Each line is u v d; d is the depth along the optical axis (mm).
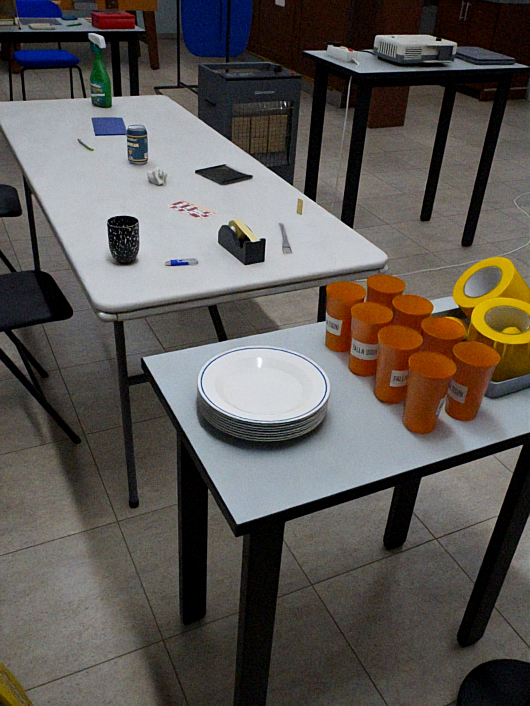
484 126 5907
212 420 1079
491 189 4491
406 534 1855
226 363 1170
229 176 2145
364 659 1584
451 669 1575
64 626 1609
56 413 2057
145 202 1922
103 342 2655
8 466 2048
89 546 1813
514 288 1292
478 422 1159
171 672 1528
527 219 4064
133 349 2626
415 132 5598
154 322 2805
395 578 1785
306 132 5397
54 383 2412
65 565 1757
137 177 2093
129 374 2485
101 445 2152
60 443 2149
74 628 1606
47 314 1940
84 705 1454
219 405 1065
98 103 2769
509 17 6390
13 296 2012
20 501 1933
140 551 1809
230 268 1600
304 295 3082
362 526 1931
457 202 4240
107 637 1592
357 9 5737
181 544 1477
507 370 1228
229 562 1796
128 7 6672
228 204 1947
